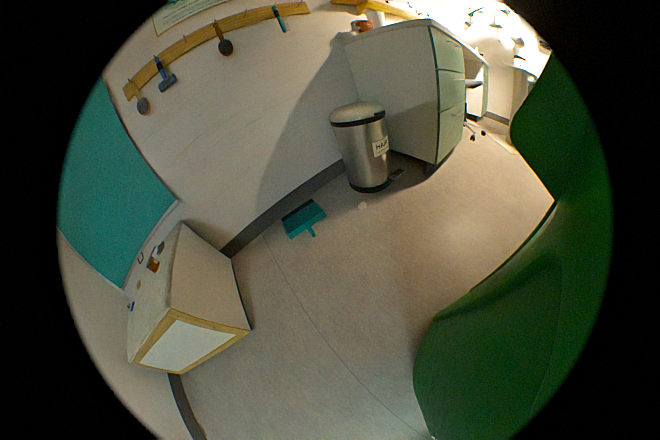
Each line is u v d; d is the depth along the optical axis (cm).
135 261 40.1
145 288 32.0
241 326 50.2
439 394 11.0
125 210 30.0
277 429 23.0
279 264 77.5
